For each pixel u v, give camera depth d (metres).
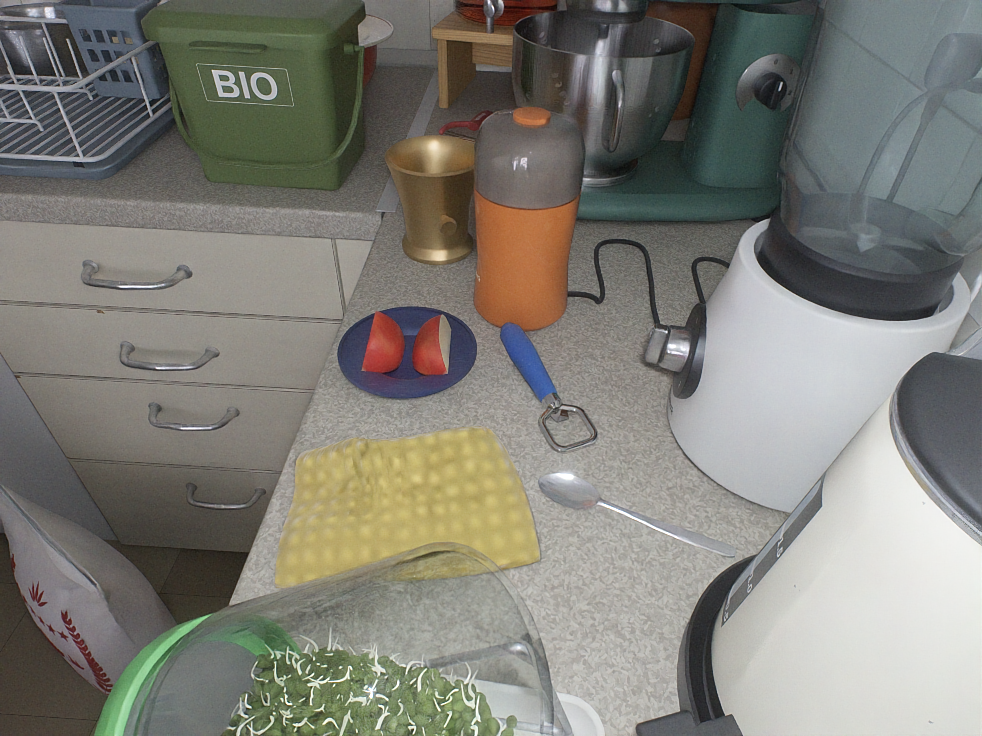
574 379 0.551
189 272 0.851
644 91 0.657
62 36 1.064
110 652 0.986
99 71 0.784
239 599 0.389
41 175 0.804
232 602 0.388
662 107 0.683
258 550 0.415
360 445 0.429
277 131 0.752
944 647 0.207
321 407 0.516
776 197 0.765
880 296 0.353
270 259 0.835
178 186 0.801
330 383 0.537
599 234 0.743
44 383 1.010
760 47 0.671
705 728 0.305
